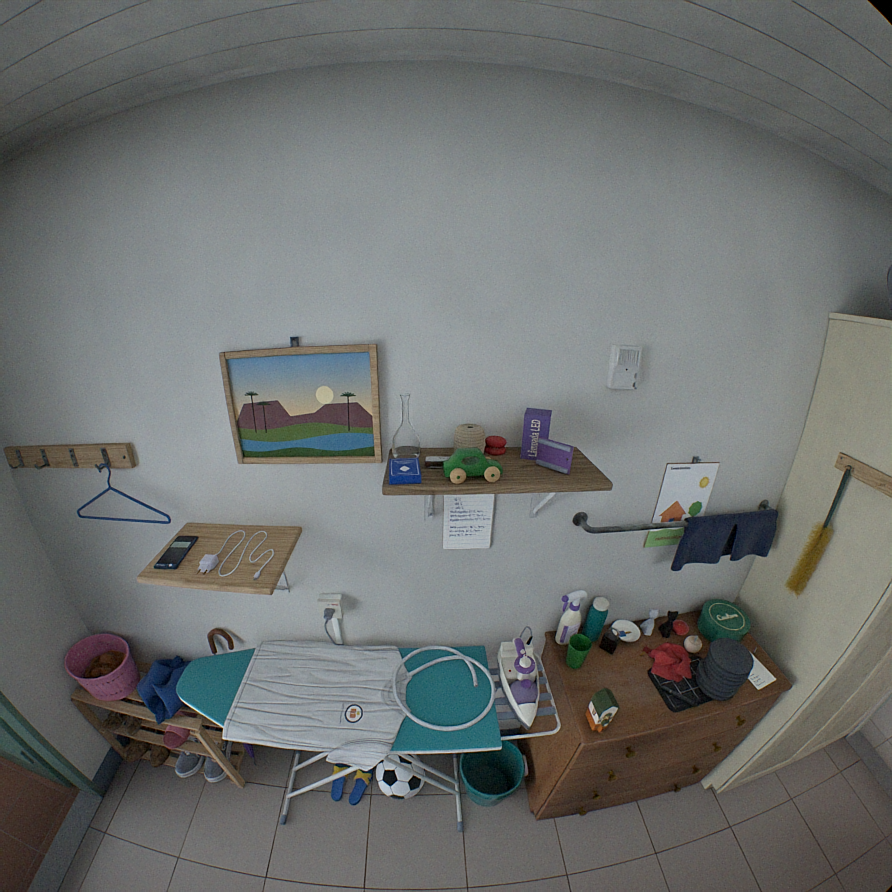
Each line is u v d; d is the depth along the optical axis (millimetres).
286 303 800
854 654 708
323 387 870
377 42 537
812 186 661
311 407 888
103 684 1037
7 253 671
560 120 649
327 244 753
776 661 975
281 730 855
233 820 1116
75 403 861
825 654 783
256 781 1301
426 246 763
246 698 937
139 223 696
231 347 832
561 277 792
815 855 719
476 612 1176
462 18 467
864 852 622
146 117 593
